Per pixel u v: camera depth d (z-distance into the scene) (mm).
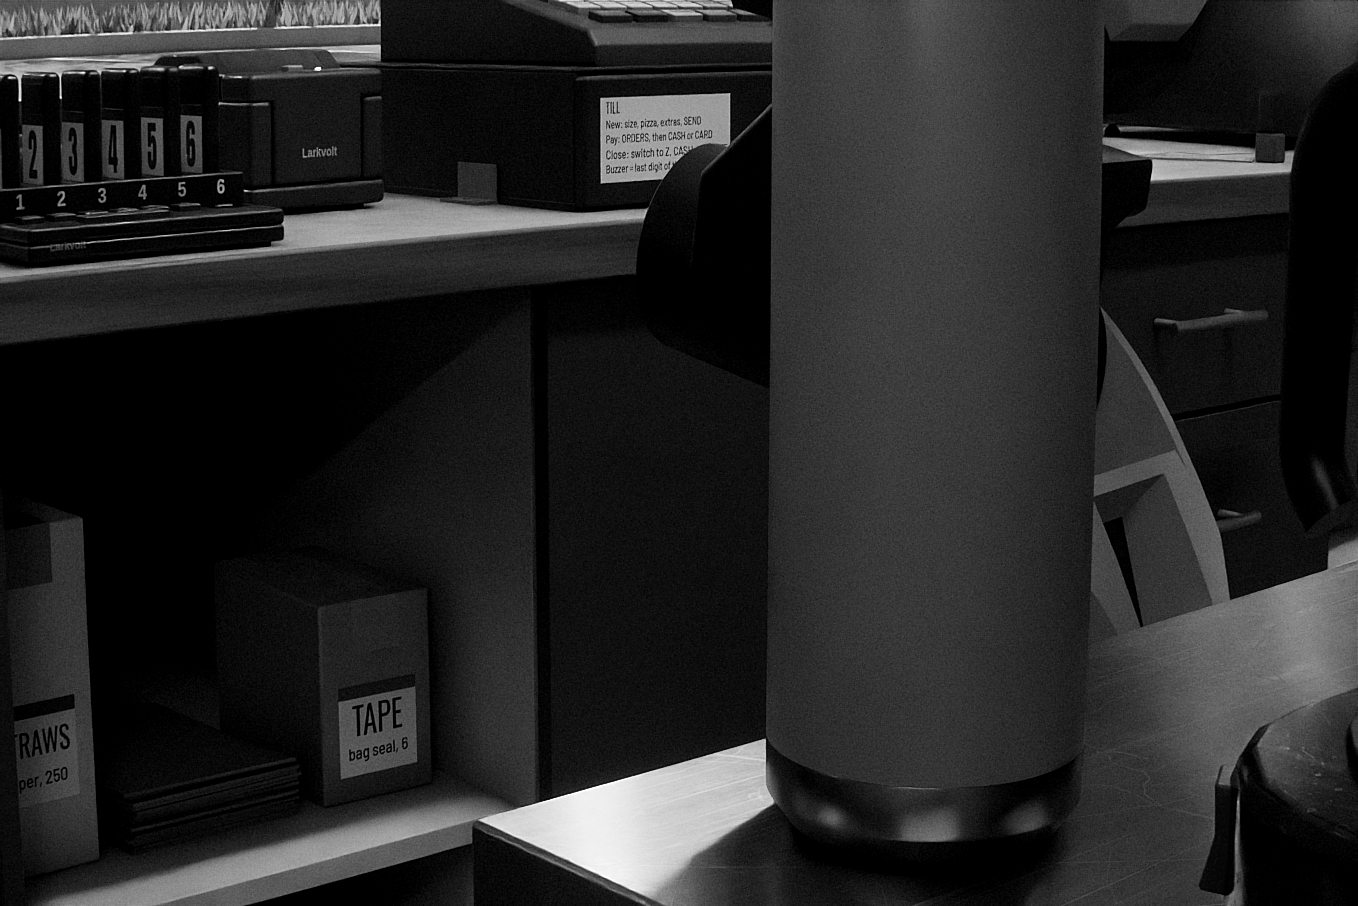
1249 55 2924
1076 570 540
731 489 2011
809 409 532
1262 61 2909
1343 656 713
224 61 1978
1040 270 518
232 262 1645
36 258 1585
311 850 1833
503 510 1921
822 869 542
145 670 2326
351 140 1990
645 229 1398
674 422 1959
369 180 2011
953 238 511
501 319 1898
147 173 1753
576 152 1955
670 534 1969
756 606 2046
